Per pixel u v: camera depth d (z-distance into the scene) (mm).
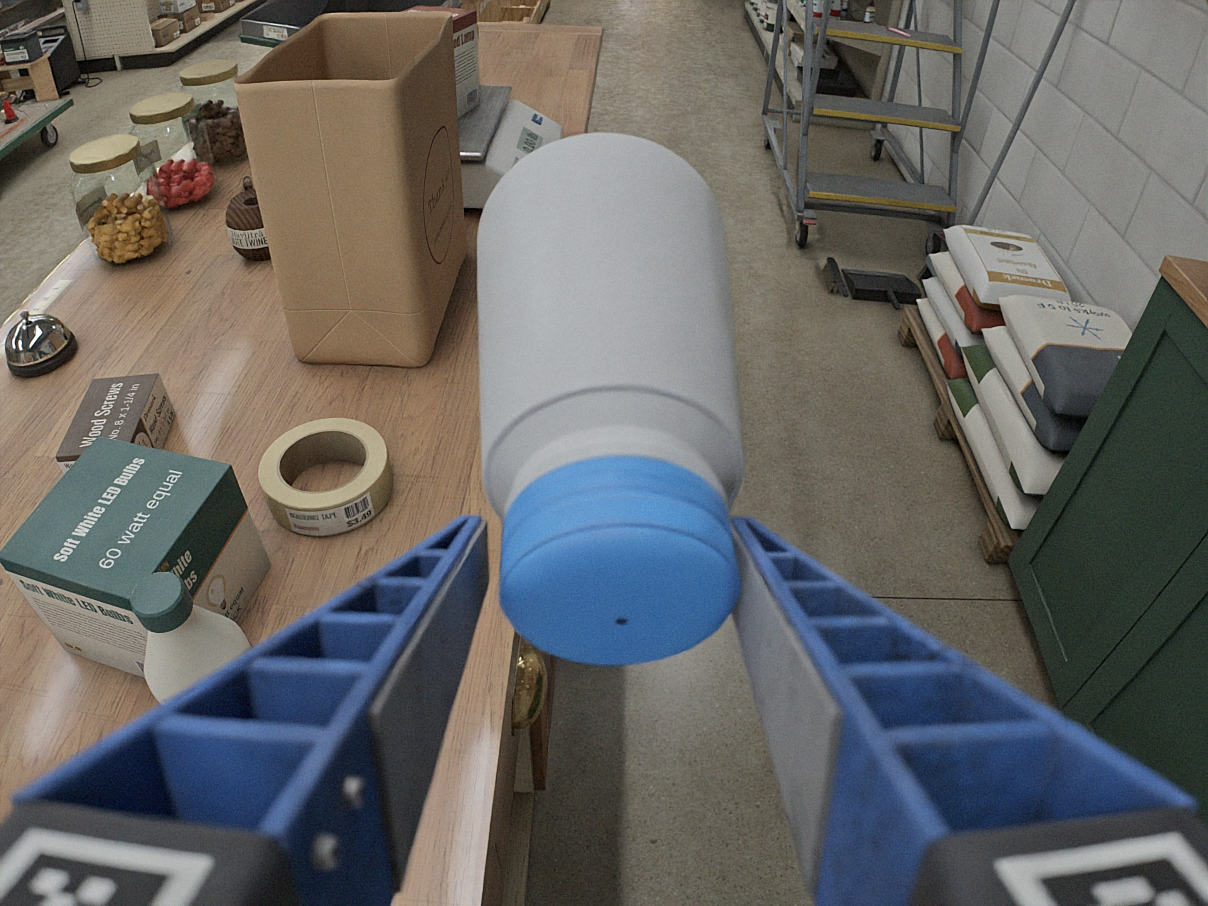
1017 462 1737
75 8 4187
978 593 1798
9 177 3312
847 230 3098
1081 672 1413
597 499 115
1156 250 1747
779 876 1317
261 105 619
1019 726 67
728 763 1475
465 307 903
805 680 84
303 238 711
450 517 671
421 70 677
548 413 128
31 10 5694
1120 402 1347
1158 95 1697
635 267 144
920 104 3150
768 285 2742
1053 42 2082
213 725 66
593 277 142
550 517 116
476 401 783
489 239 172
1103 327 1769
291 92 615
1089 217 2046
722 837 1367
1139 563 1275
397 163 660
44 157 3476
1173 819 50
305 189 678
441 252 832
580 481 118
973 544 1910
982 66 2570
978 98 2745
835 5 3693
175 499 515
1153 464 1253
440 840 474
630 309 137
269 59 678
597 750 1483
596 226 152
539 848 1338
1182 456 1175
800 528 1924
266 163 656
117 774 60
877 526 1941
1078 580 1468
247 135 638
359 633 92
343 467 707
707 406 130
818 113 2724
